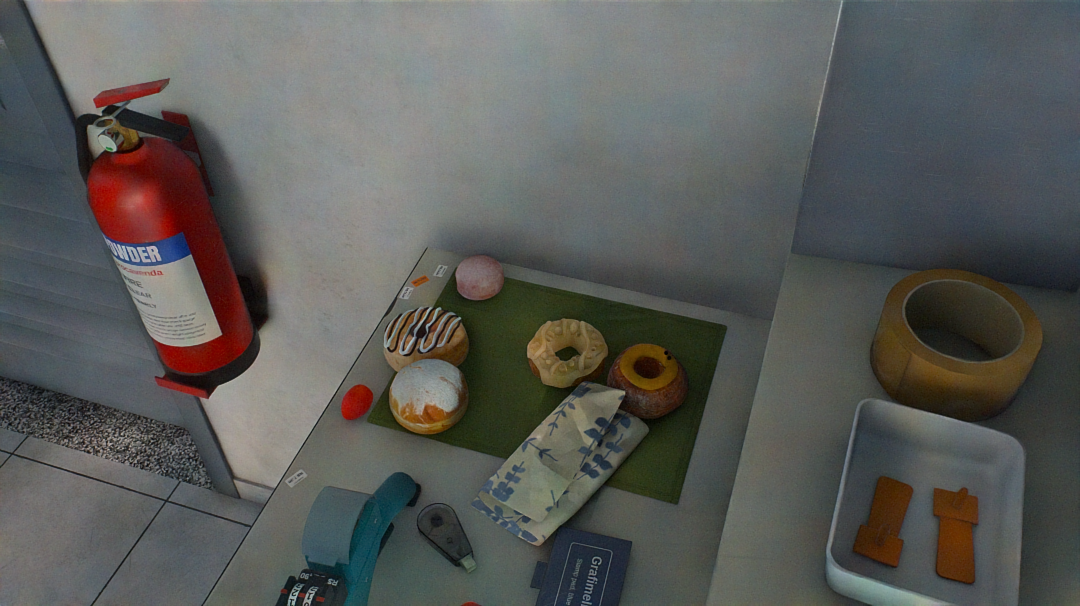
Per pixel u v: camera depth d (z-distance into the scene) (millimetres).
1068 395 648
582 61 1041
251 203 1386
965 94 627
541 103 1098
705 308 1174
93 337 2034
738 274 1179
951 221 698
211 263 1338
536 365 1082
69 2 1228
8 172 1722
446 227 1289
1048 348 678
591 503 981
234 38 1180
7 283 1995
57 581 1930
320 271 1443
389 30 1096
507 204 1224
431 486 1000
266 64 1192
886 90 638
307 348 1597
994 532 569
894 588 515
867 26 610
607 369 1106
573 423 1024
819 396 652
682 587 913
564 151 1135
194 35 1198
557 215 1209
